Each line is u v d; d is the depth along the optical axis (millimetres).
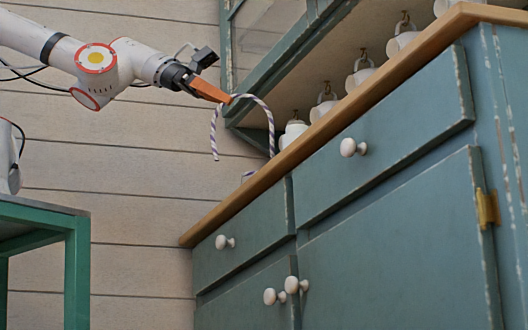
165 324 2300
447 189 1315
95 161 2412
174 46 2612
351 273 1548
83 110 2456
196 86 2047
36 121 2405
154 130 2494
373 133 1533
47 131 2404
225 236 2114
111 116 2473
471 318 1224
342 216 1649
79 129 2432
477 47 1320
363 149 1547
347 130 1620
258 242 1932
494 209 1240
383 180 1530
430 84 1386
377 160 1511
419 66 1456
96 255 2316
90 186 2382
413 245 1381
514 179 1232
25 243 1957
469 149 1279
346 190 1598
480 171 1271
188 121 2534
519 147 1255
